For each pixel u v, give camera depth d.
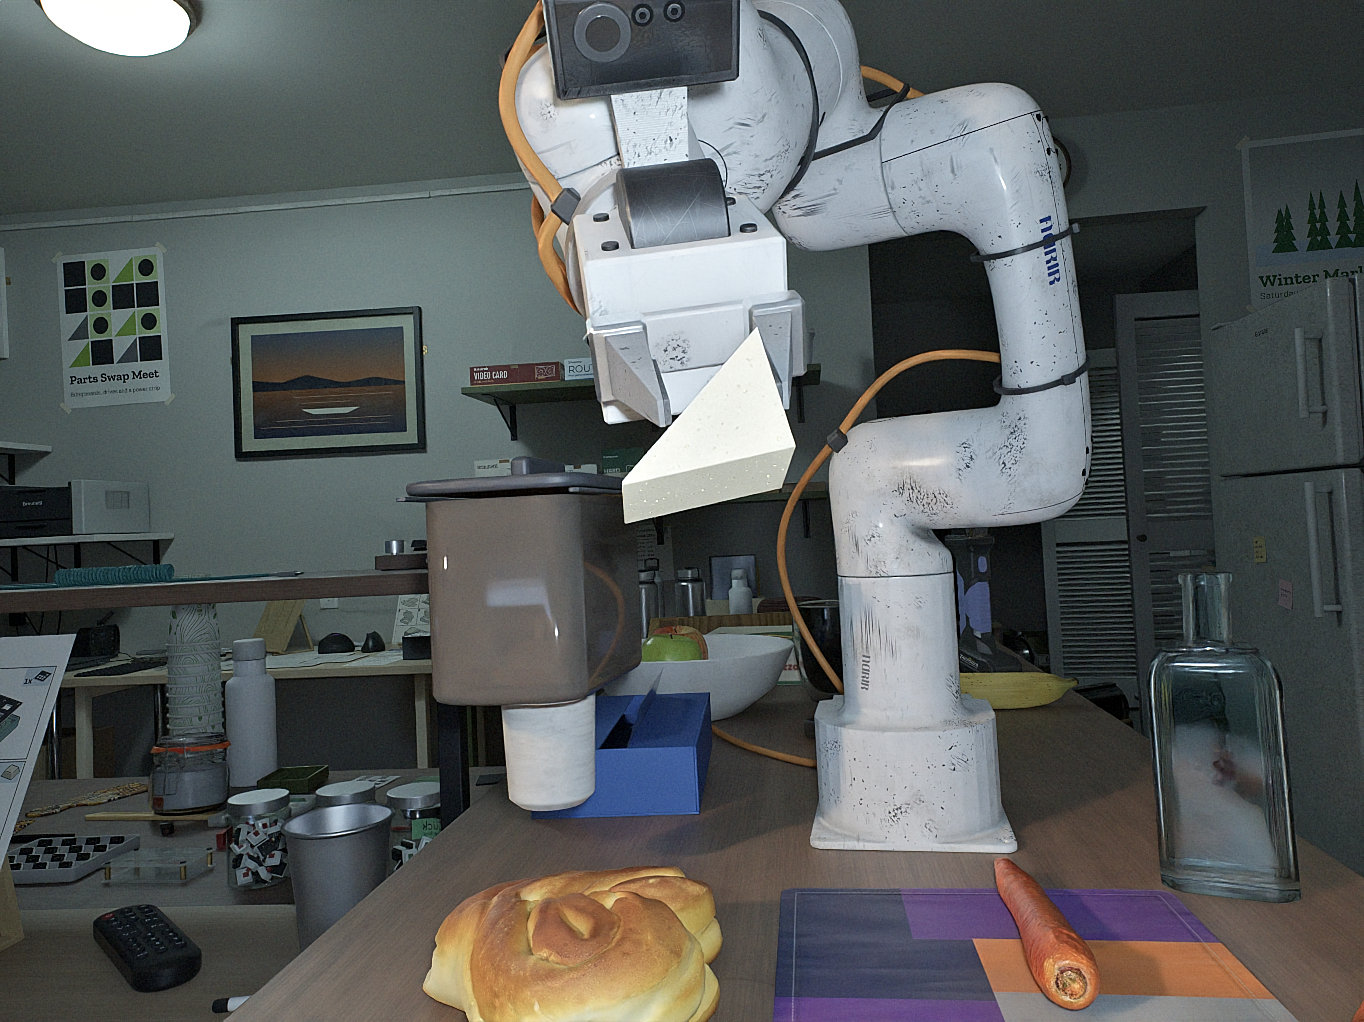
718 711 1.076
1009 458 0.630
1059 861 0.619
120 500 3.575
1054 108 3.341
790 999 0.452
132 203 3.830
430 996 0.468
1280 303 2.807
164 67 2.772
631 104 0.365
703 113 0.482
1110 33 2.840
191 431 3.790
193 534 3.778
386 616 3.678
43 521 3.411
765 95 0.490
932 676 0.673
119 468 3.821
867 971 0.476
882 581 0.677
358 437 3.702
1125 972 0.466
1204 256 3.411
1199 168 3.370
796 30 0.546
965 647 1.326
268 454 3.724
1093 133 3.414
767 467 0.291
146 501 3.712
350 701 3.687
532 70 0.408
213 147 3.327
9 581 3.863
